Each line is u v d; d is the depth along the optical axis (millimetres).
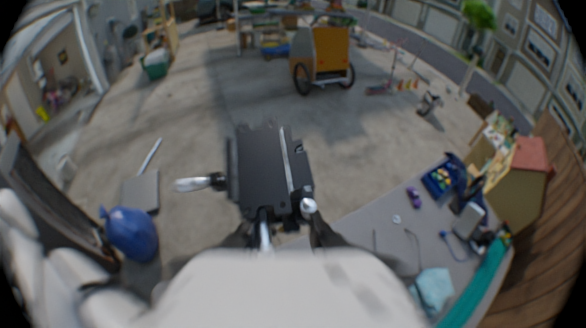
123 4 2651
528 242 386
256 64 2791
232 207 1291
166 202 1263
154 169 1445
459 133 2047
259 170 153
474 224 394
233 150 166
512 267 399
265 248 136
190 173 1448
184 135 1724
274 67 2724
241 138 167
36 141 1593
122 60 3159
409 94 2537
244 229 122
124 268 876
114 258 881
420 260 415
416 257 422
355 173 1530
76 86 2628
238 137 168
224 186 164
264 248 136
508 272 405
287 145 163
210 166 1504
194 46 3630
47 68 1638
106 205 1153
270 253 136
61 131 1783
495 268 339
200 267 71
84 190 1192
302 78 2084
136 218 873
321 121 1925
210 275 66
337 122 1931
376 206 527
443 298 291
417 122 2072
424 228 477
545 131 816
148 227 937
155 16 4570
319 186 1438
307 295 57
